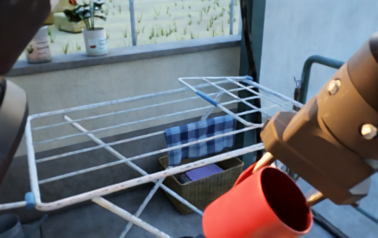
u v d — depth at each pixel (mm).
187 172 2190
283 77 2448
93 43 1757
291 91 2541
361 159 294
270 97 2465
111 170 2080
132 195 2178
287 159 340
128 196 2169
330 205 2053
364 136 255
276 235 334
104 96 1877
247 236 348
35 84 1687
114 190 767
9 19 149
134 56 1848
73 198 732
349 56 2693
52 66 1672
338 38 2557
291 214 389
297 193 387
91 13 1806
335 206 2044
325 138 299
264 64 2320
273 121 346
